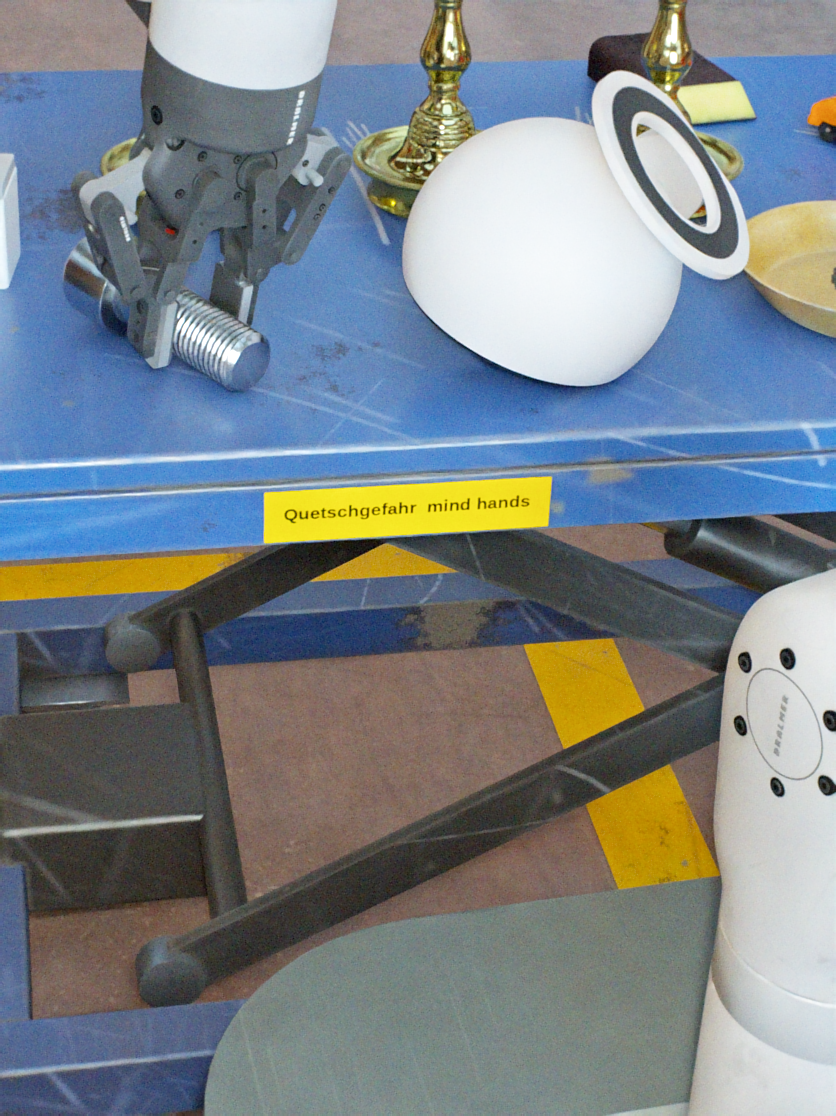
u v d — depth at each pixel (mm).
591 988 1043
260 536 939
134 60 3072
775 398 979
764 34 3290
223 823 1254
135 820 1258
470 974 1048
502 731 1721
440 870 1172
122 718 1341
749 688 750
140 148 895
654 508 969
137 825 1258
